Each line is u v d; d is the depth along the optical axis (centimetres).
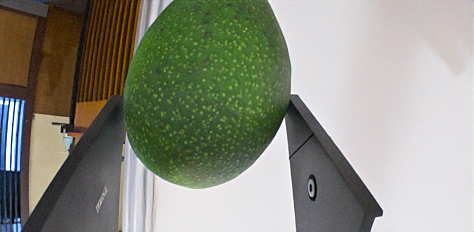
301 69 20.2
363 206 6.4
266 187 20.8
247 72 9.8
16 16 210.4
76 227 7.0
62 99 253.1
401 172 16.0
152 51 10.1
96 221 8.6
